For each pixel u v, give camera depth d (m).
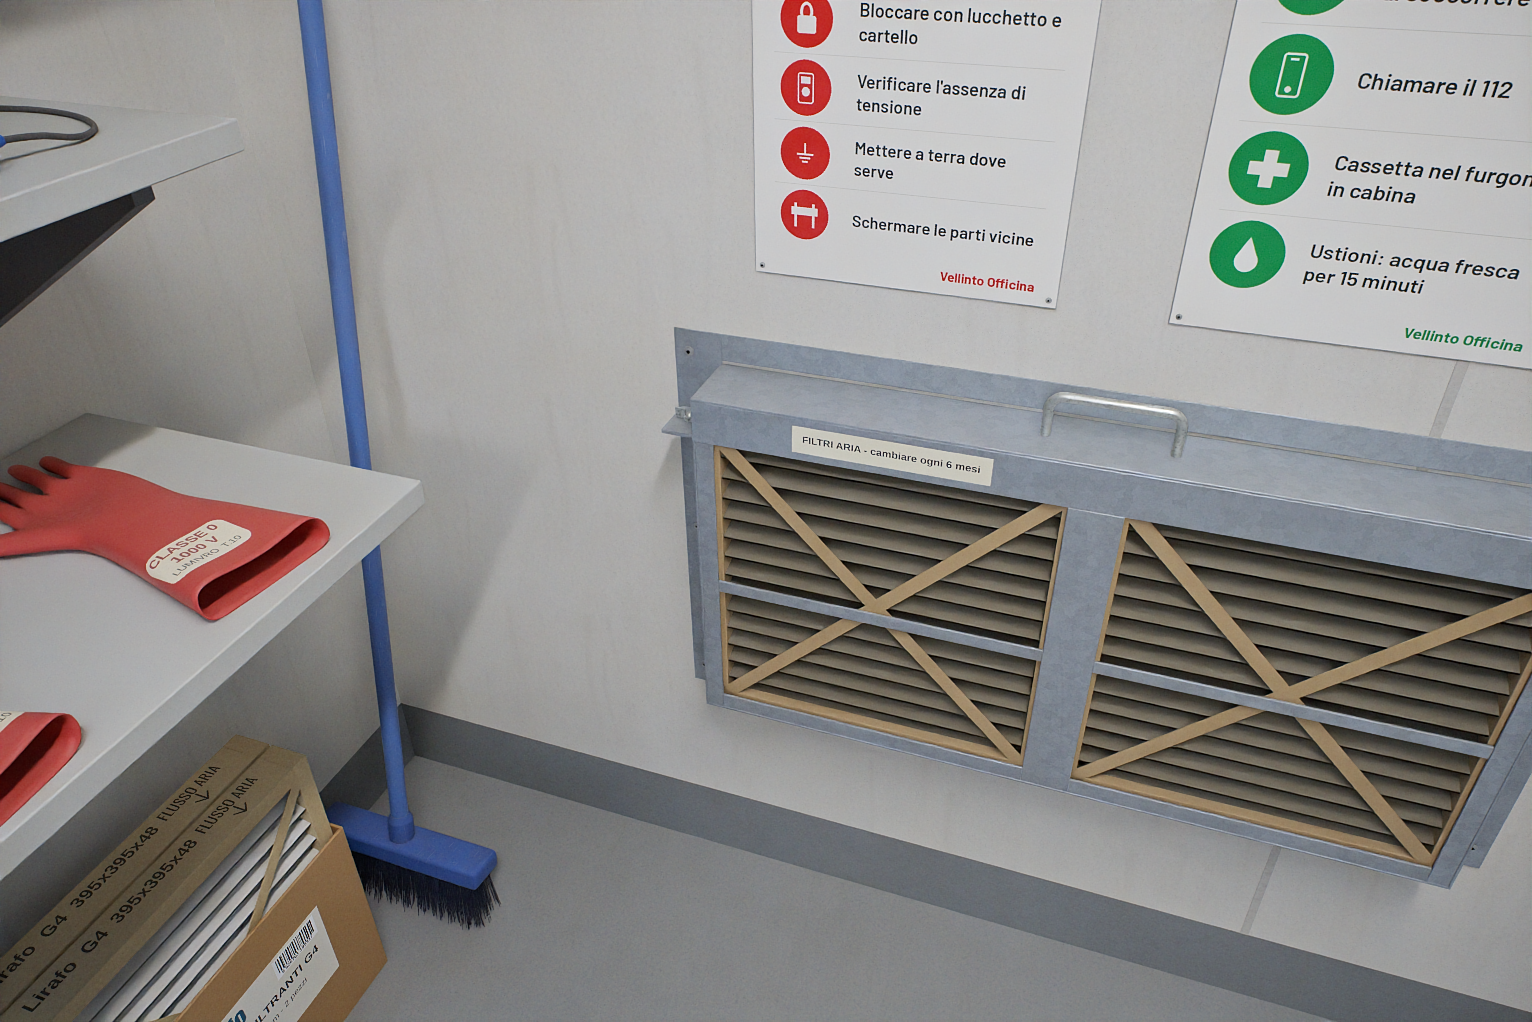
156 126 0.826
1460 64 0.815
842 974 1.455
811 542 1.164
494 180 1.158
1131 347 1.019
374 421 1.412
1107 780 1.206
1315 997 1.383
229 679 1.363
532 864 1.608
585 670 1.532
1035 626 1.145
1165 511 0.997
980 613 1.163
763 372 1.159
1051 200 0.970
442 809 1.695
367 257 1.272
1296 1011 1.405
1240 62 0.864
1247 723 1.102
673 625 1.423
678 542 1.343
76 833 1.188
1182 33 0.869
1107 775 1.212
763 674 1.295
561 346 1.245
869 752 1.425
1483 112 0.826
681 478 1.287
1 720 0.693
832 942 1.495
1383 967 1.319
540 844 1.638
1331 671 1.033
